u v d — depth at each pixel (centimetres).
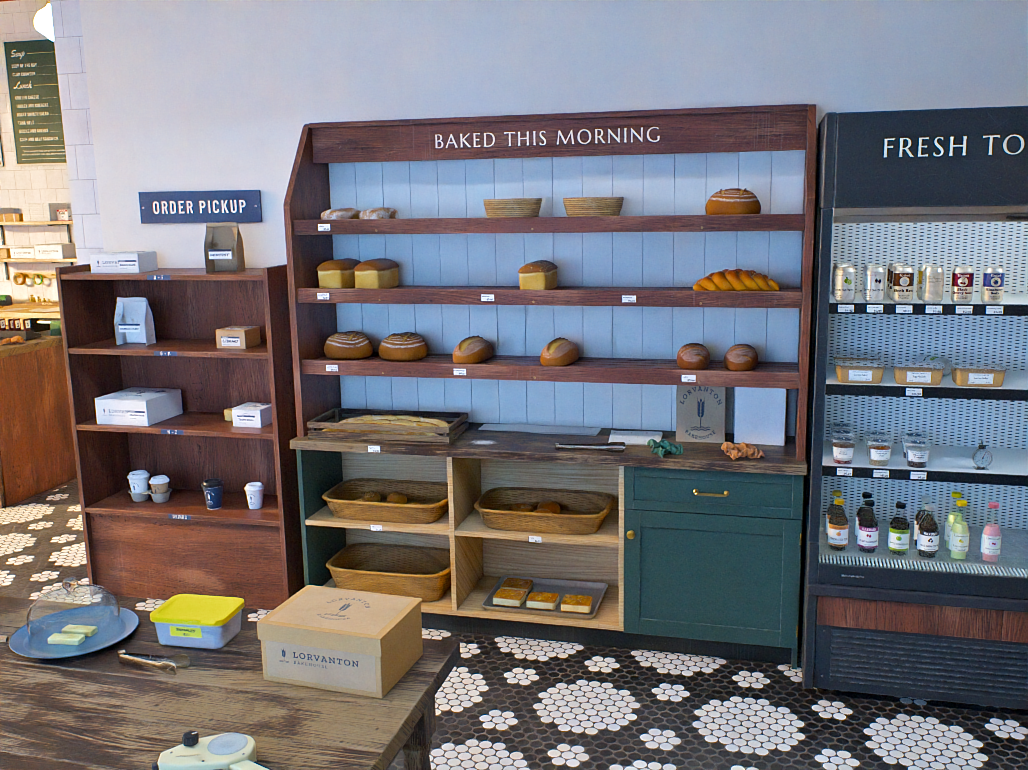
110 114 444.8
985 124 304.6
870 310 334.0
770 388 378.8
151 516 437.4
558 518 387.6
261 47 420.9
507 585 417.6
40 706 195.8
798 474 354.1
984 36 352.2
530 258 407.7
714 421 385.9
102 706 195.2
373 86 411.8
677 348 399.6
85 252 461.6
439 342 424.8
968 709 342.0
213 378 455.9
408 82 407.8
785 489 358.9
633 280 398.8
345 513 412.4
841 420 380.8
